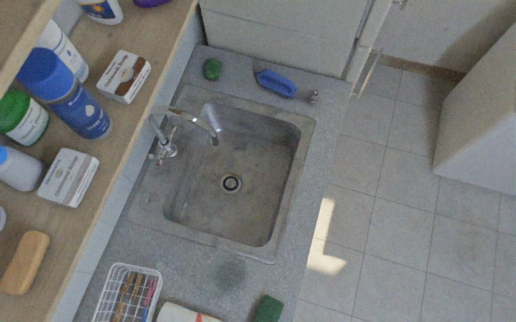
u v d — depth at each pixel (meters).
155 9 0.822
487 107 1.762
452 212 2.194
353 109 2.421
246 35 1.407
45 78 0.533
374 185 2.248
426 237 2.145
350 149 2.327
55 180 0.656
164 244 1.233
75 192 0.649
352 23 1.202
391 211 2.195
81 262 1.110
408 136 2.356
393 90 2.468
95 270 1.206
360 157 2.309
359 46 1.299
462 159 1.982
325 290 2.047
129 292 1.184
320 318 2.000
